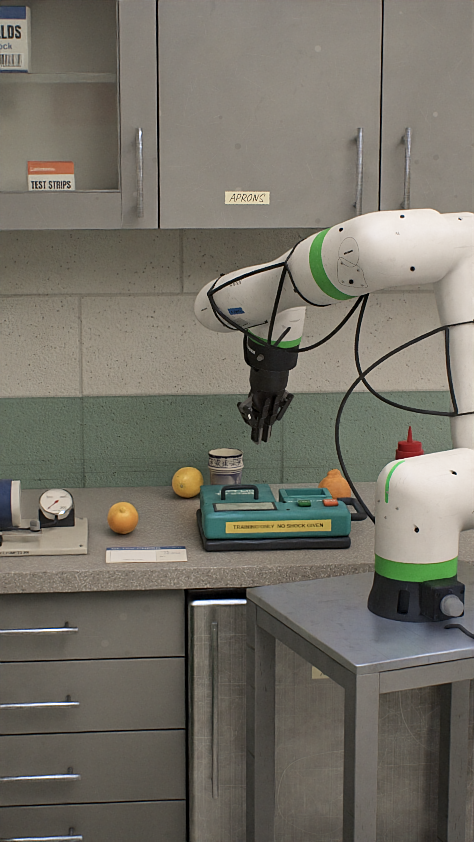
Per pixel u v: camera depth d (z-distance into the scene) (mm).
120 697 3010
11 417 3489
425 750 3044
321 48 3064
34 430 3500
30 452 3509
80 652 2985
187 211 3103
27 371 3473
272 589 2741
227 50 3049
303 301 2731
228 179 3098
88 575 2915
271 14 3043
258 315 2850
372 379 3545
